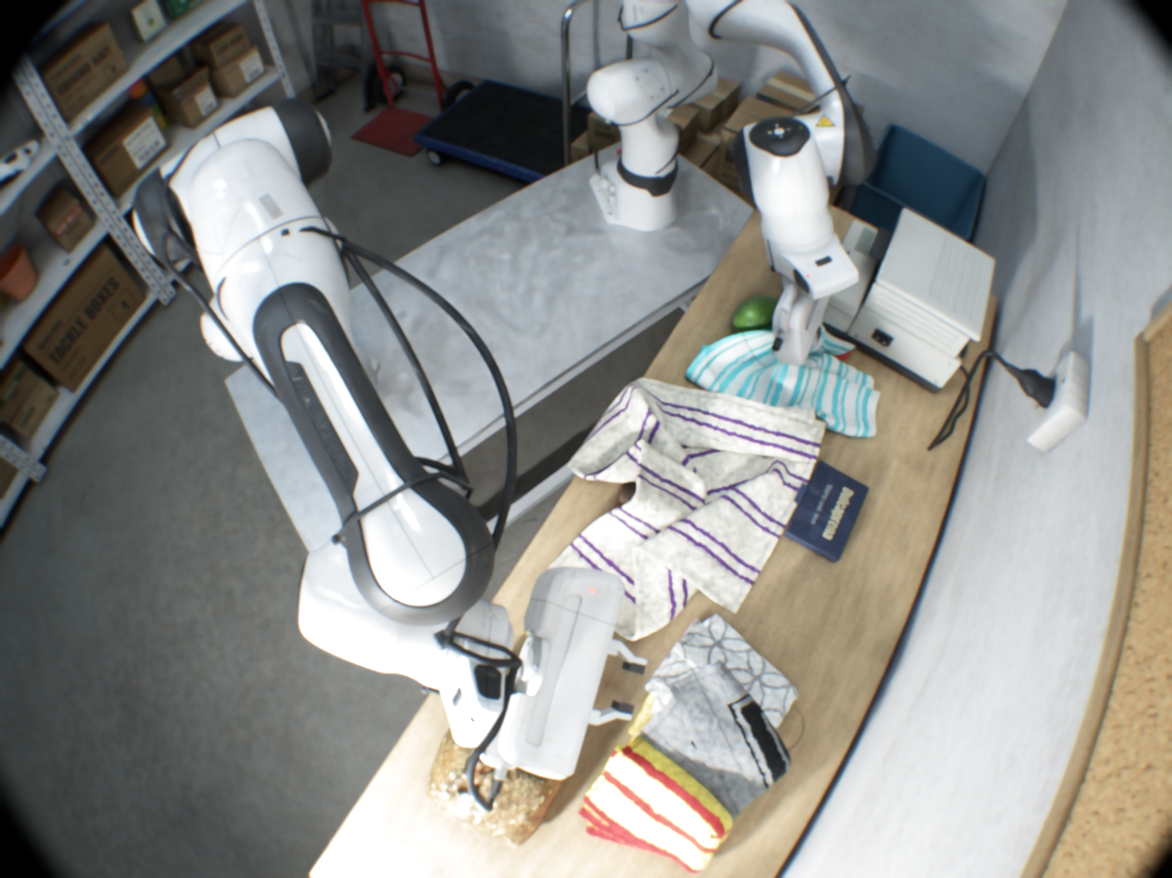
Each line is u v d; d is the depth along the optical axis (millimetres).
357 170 2356
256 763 1390
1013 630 474
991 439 782
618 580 572
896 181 1806
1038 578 473
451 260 1244
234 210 393
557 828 642
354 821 634
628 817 623
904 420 871
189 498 1725
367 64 2346
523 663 549
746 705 639
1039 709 362
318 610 449
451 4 2148
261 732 1431
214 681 1483
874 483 828
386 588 384
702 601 763
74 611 1534
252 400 1107
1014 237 1045
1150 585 277
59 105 1200
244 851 1268
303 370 381
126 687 1445
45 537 1642
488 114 2239
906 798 483
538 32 2111
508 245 1260
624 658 578
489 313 1184
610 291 1205
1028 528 544
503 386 456
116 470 1764
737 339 876
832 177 644
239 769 1377
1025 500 582
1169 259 388
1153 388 357
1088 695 308
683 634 745
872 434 851
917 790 473
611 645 567
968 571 655
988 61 1287
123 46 1498
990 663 485
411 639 473
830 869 523
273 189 409
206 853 1247
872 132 1763
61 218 1449
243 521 1697
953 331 767
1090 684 313
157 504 1713
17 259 1446
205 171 390
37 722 1340
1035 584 474
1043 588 455
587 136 1801
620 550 786
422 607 390
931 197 1763
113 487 1736
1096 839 201
